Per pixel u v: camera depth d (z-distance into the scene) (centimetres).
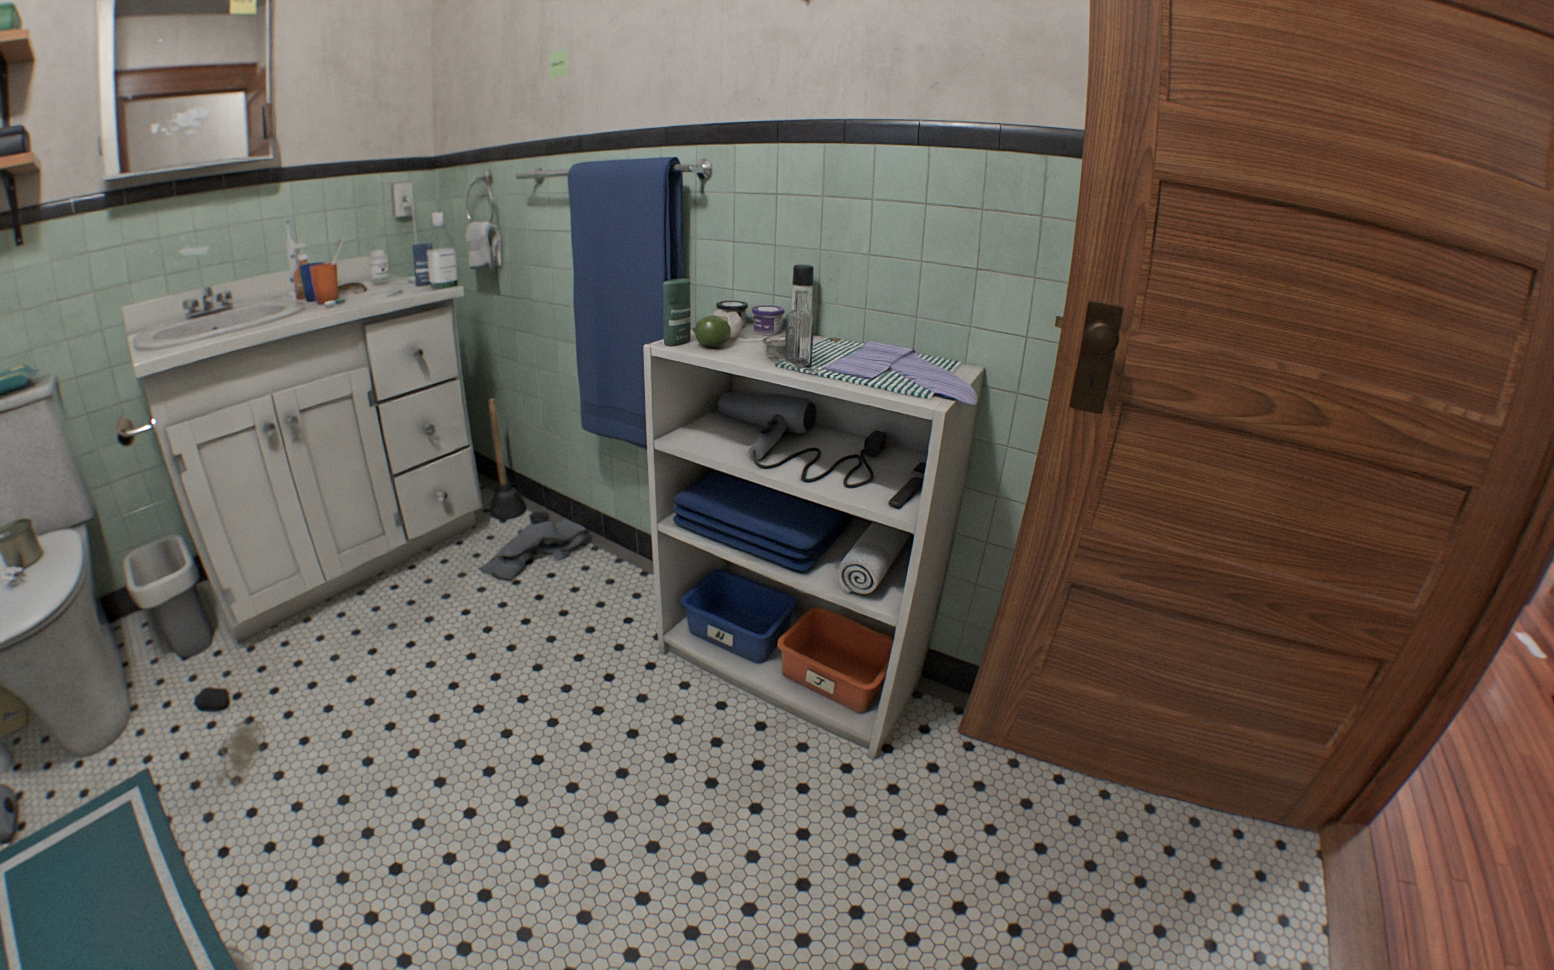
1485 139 41.3
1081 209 79.8
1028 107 90.8
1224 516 79.6
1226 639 83.0
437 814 95.8
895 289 115.2
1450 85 42.5
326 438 139.3
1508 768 64.3
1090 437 88.6
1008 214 98.4
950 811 100.8
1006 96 92.3
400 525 162.5
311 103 152.3
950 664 131.3
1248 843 79.0
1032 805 99.6
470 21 165.3
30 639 67.2
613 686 134.2
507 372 200.6
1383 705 65.2
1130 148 73.0
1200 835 84.2
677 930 79.5
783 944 77.2
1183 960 61.9
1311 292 64.1
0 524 84.1
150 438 131.5
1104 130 74.2
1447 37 40.4
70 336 106.8
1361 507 65.4
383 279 172.9
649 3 127.1
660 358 120.0
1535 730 68.4
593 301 149.5
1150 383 81.0
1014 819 97.1
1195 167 68.5
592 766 111.8
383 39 165.1
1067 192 91.3
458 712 121.6
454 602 158.6
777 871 90.7
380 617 148.8
